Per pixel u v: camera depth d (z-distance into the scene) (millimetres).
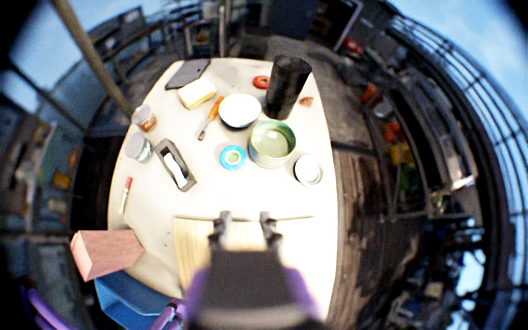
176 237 258
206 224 289
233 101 389
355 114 1906
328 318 794
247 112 413
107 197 760
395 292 949
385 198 1489
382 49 1341
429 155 836
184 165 302
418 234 1434
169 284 205
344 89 2129
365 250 1181
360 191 1427
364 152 1654
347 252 1145
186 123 377
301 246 313
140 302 93
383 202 1452
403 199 1575
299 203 364
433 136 720
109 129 995
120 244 143
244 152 362
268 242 111
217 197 328
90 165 733
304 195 375
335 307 869
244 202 338
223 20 1000
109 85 399
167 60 1651
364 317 772
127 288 103
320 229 349
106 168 850
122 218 227
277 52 2180
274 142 398
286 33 2596
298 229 327
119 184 256
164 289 191
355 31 2063
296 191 374
